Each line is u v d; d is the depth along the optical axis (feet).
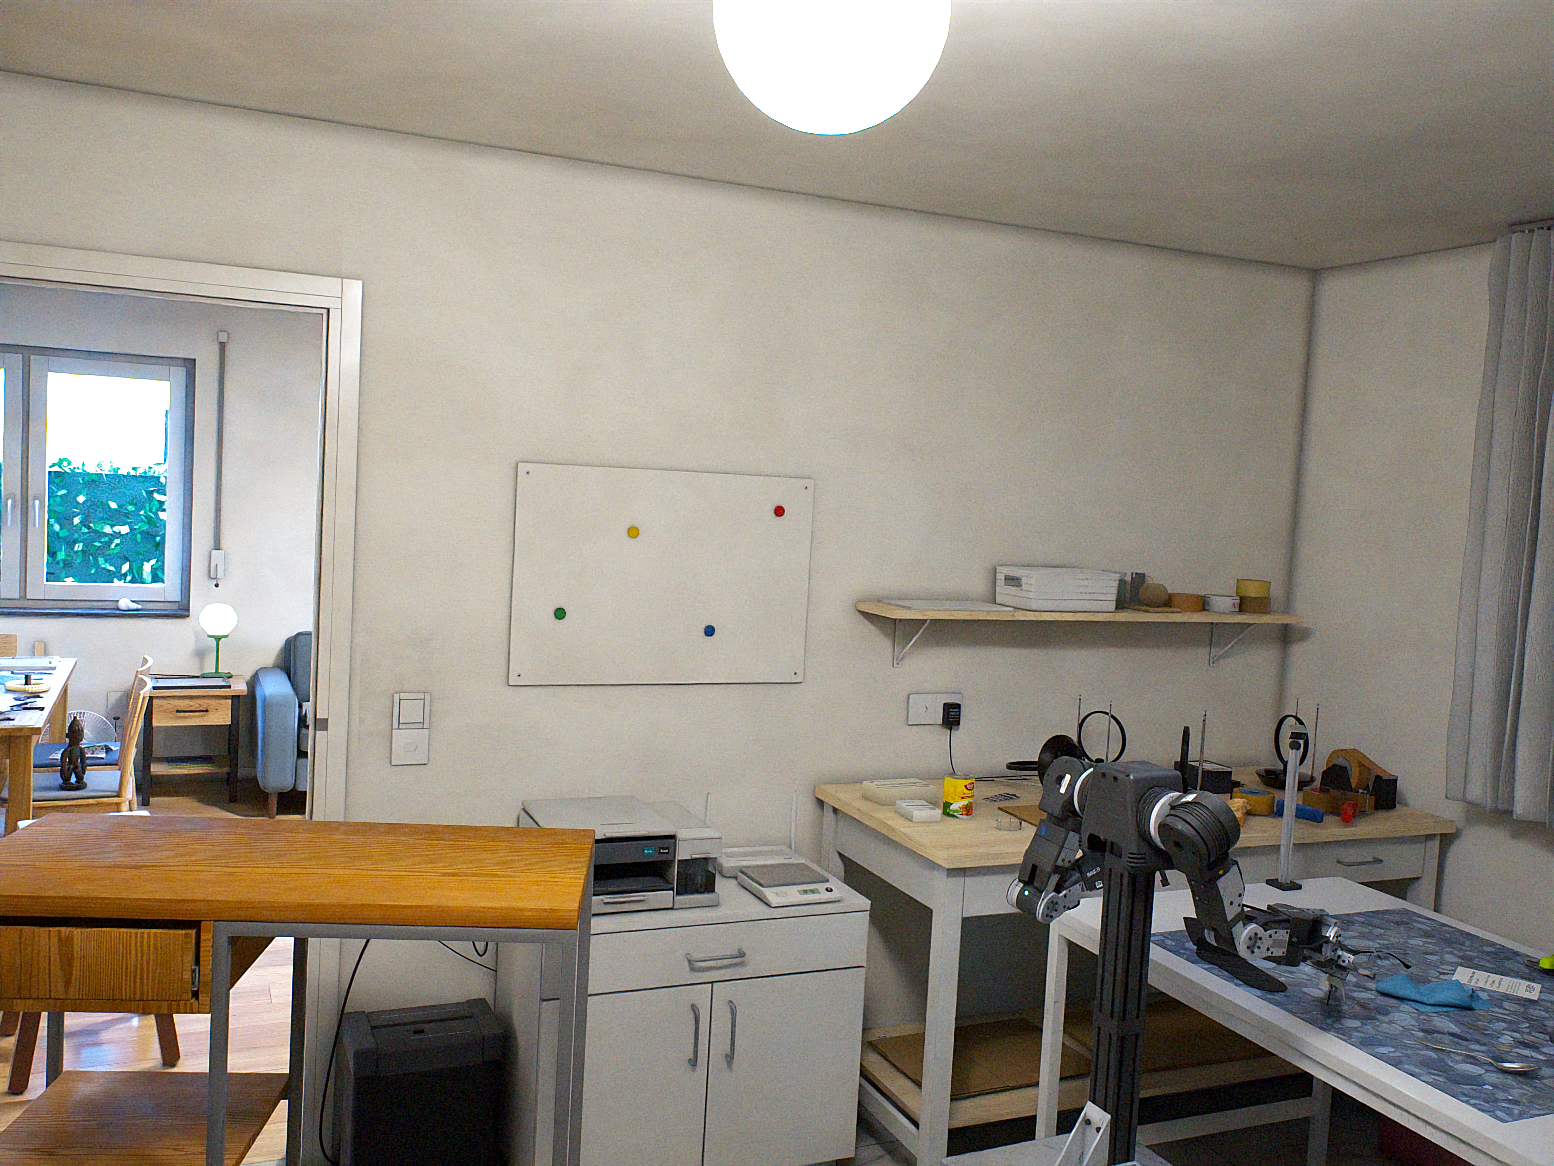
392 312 10.352
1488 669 11.349
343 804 10.484
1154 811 7.294
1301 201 10.870
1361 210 11.081
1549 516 10.799
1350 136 8.929
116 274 9.557
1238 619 13.024
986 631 12.745
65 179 9.415
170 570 22.742
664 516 11.327
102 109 9.468
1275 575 14.103
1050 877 7.950
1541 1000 8.622
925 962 12.789
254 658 22.987
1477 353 12.208
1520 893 11.702
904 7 4.404
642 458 11.247
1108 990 7.676
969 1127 11.917
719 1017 10.274
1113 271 12.967
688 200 11.215
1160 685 13.625
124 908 7.041
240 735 23.005
